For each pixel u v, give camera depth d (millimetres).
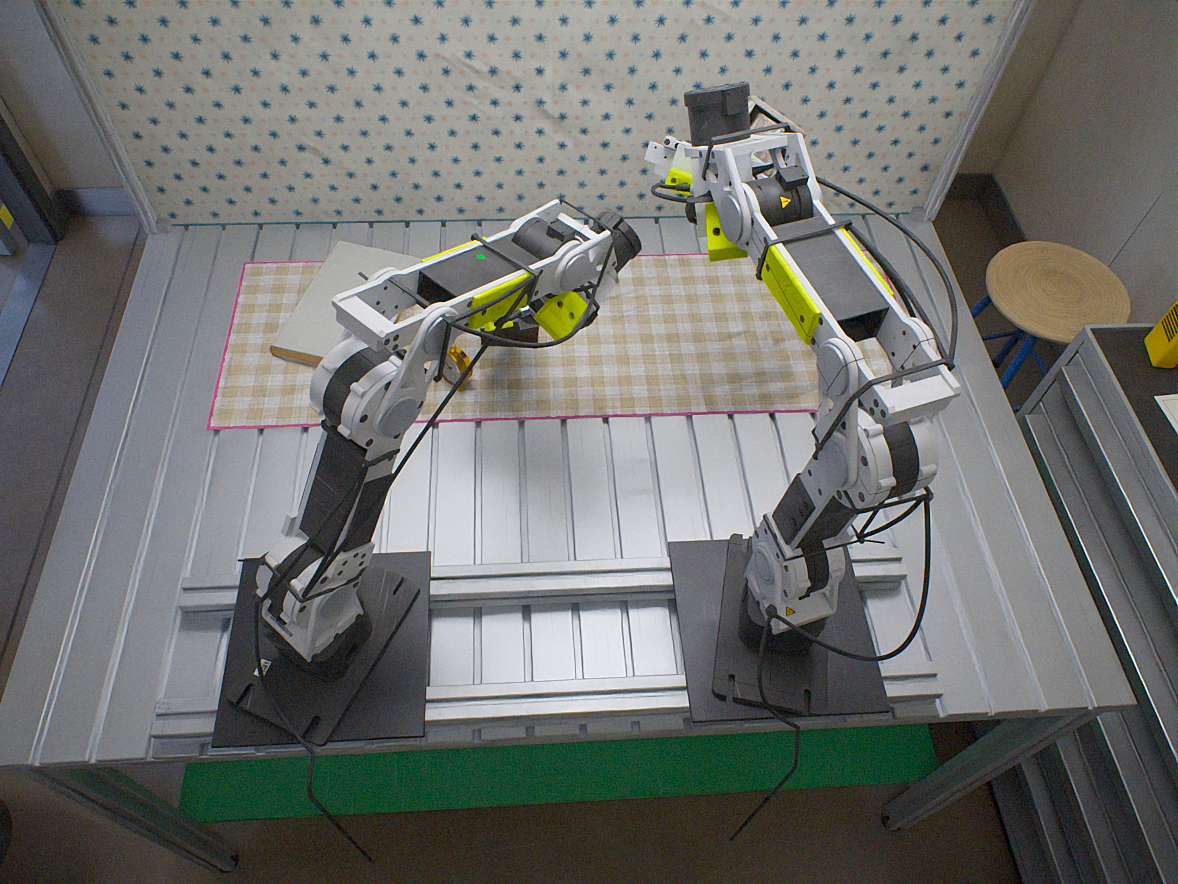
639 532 1155
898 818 1636
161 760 984
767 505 1185
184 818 1394
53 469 2112
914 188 1490
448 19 1196
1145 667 1230
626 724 1010
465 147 1367
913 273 1452
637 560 1086
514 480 1195
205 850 1477
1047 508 1198
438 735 996
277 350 1294
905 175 1466
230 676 980
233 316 1346
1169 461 1234
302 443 1232
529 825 1692
